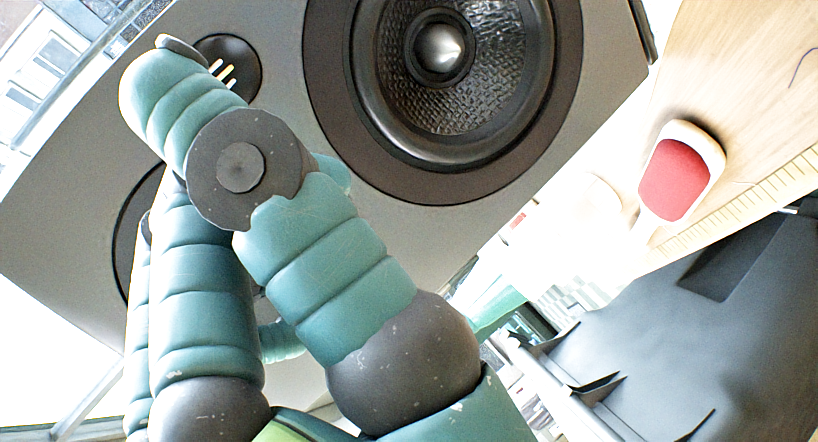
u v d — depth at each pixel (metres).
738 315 0.916
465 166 0.208
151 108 0.057
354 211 0.061
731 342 0.878
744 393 0.779
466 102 0.210
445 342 0.053
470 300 2.190
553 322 7.620
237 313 0.060
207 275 0.061
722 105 0.217
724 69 0.197
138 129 0.059
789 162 0.196
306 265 0.054
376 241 0.059
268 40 0.147
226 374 0.053
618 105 0.230
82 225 0.143
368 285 0.055
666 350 1.015
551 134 0.218
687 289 1.119
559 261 0.405
